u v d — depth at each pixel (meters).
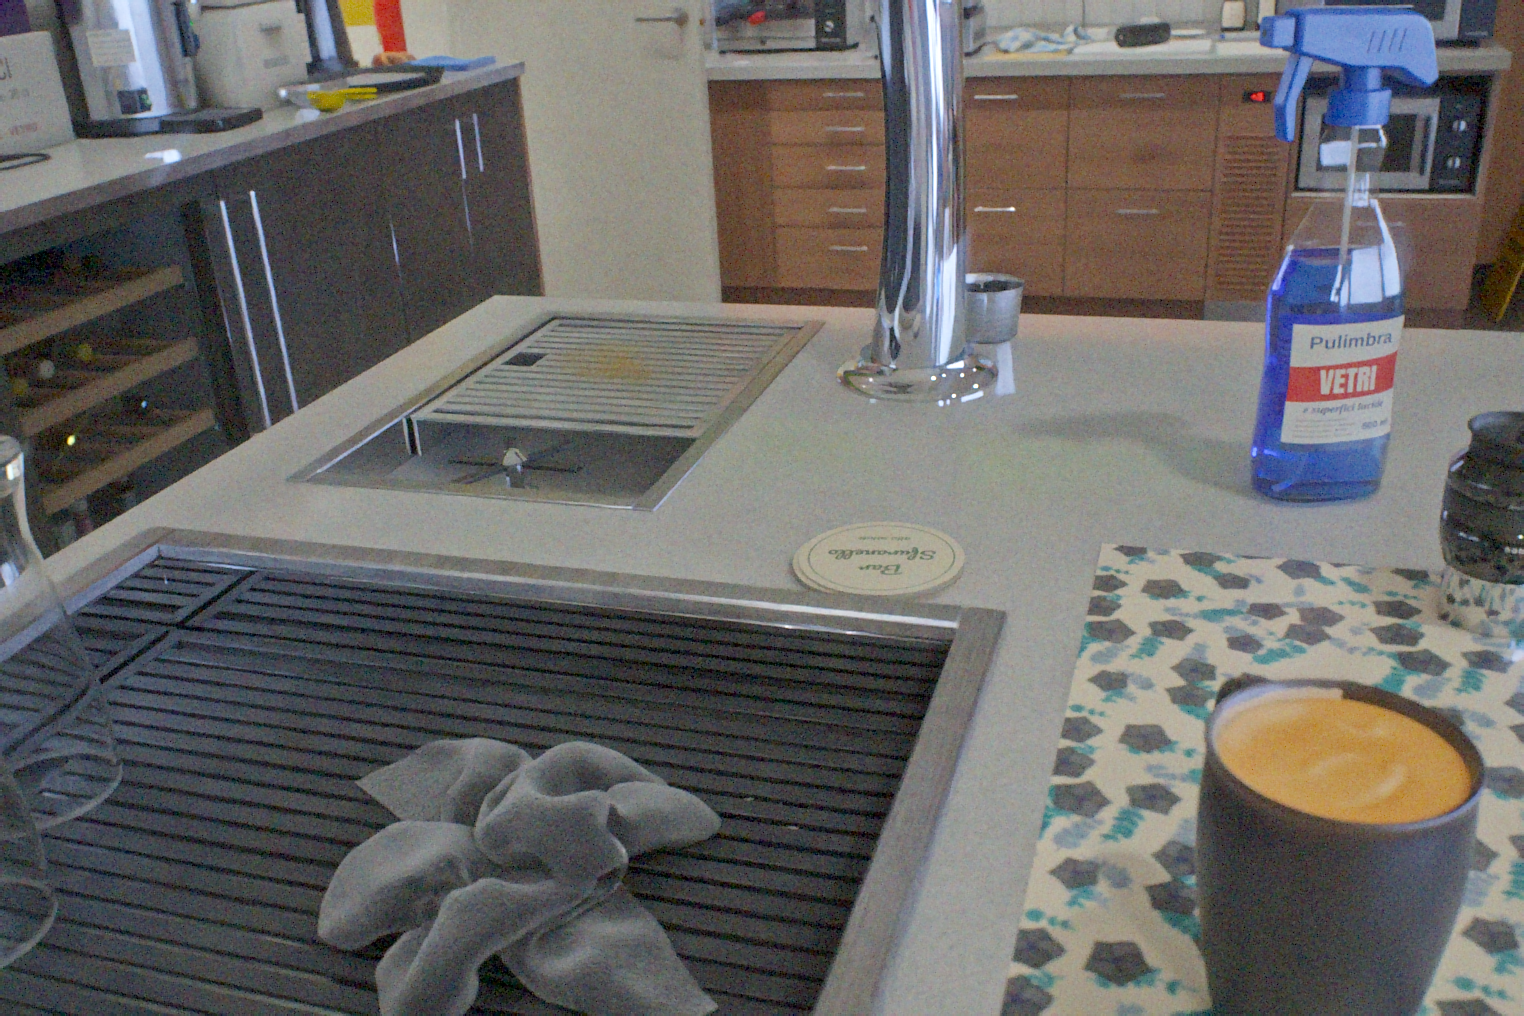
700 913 0.617
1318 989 0.426
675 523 0.881
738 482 0.936
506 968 0.591
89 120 2.593
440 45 4.364
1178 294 4.376
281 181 2.611
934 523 0.860
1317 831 0.404
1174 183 4.245
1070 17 4.724
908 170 1.019
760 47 4.750
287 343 2.666
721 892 0.629
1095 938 0.519
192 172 2.355
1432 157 4.075
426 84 3.060
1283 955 0.426
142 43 2.555
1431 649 0.692
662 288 4.396
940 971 0.509
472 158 3.268
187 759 0.751
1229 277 4.307
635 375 1.157
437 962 0.562
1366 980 0.420
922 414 1.034
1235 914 0.434
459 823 0.663
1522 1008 0.476
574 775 0.671
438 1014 0.556
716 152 4.650
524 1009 0.569
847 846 0.654
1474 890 0.531
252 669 0.838
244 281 2.534
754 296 4.893
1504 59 3.829
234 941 0.616
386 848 0.641
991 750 0.635
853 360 1.128
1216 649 0.703
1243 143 4.135
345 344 2.845
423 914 0.606
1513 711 0.638
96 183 2.157
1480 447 0.677
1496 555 0.677
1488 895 0.528
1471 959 0.498
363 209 2.868
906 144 1.012
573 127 4.279
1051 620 0.742
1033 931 0.524
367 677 0.821
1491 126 3.940
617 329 1.281
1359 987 0.422
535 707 0.781
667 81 4.118
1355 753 0.439
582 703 0.782
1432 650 0.691
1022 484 0.907
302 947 0.610
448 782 0.716
